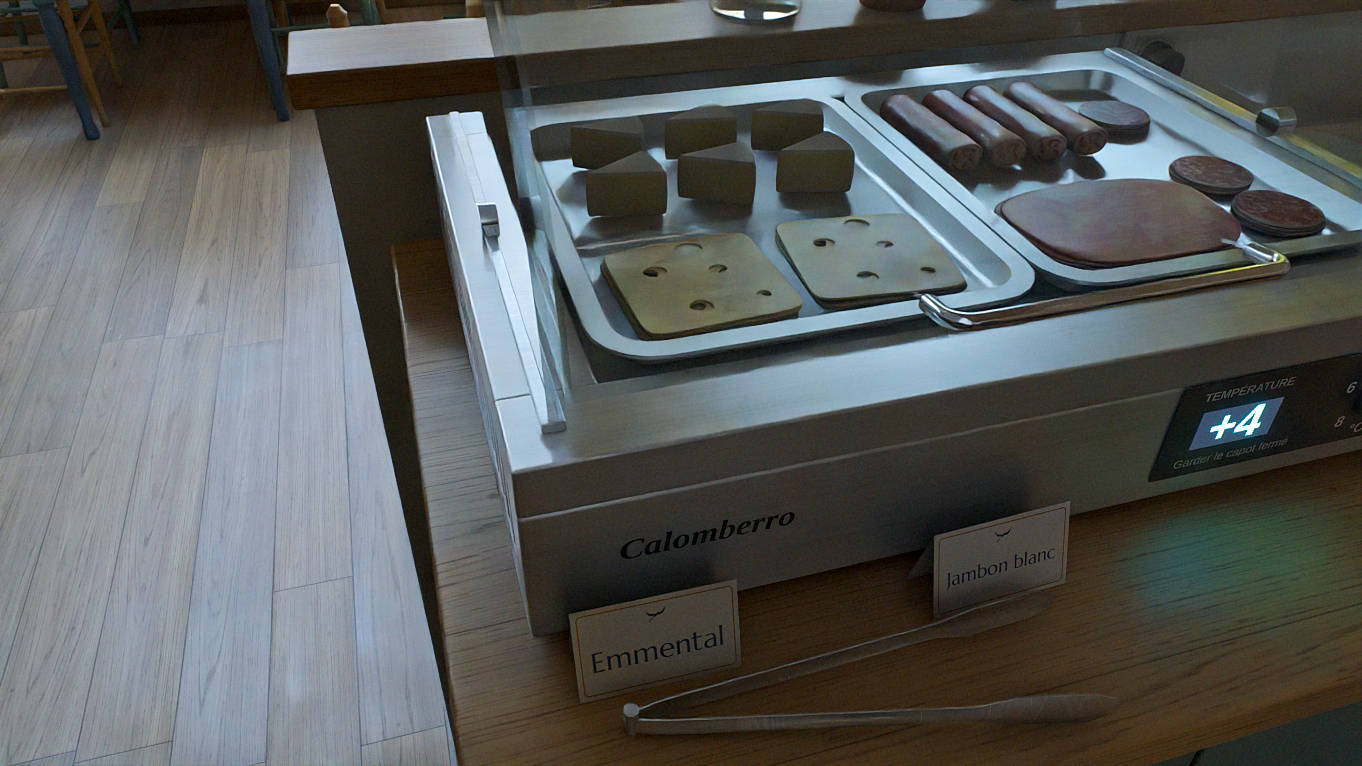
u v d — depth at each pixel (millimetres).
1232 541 584
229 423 2073
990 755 469
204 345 2302
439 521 591
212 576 1733
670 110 759
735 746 472
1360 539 587
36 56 3472
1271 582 559
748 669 507
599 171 634
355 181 845
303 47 825
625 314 550
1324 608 544
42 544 1790
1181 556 574
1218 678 506
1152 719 486
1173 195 667
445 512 597
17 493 1896
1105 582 558
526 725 480
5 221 2780
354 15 4354
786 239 612
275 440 2031
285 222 2794
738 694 495
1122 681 504
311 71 779
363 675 1571
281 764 1445
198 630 1638
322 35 851
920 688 499
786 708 489
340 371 2225
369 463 1977
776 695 495
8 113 3413
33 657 1591
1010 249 588
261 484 1924
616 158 698
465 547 574
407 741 1477
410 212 876
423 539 1106
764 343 531
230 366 2236
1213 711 490
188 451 2000
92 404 2119
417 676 1570
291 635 1632
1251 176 698
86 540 1799
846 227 626
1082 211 647
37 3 2966
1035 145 717
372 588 1715
